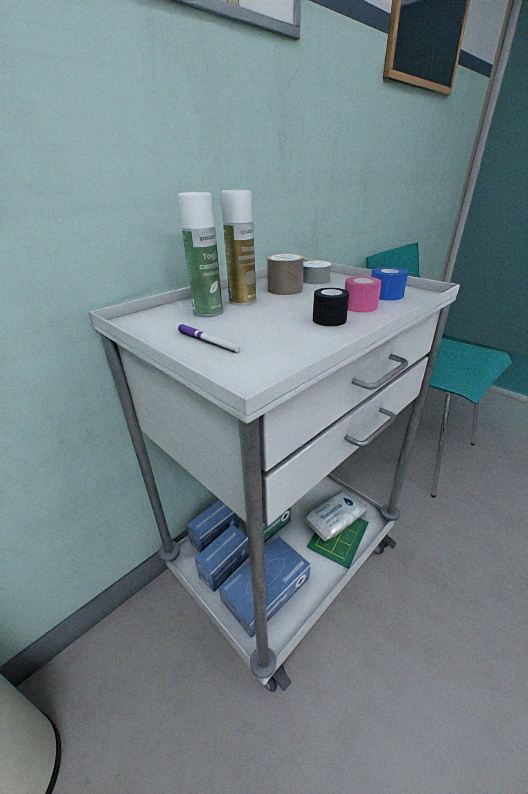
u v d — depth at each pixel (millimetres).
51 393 689
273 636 848
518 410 1848
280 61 771
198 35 638
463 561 1145
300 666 911
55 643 922
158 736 803
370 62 960
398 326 583
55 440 730
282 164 878
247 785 736
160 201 700
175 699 859
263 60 743
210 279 620
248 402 378
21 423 671
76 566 890
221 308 666
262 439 452
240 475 508
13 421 659
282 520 1088
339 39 860
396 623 993
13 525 734
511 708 832
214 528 1014
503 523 1264
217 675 898
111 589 994
